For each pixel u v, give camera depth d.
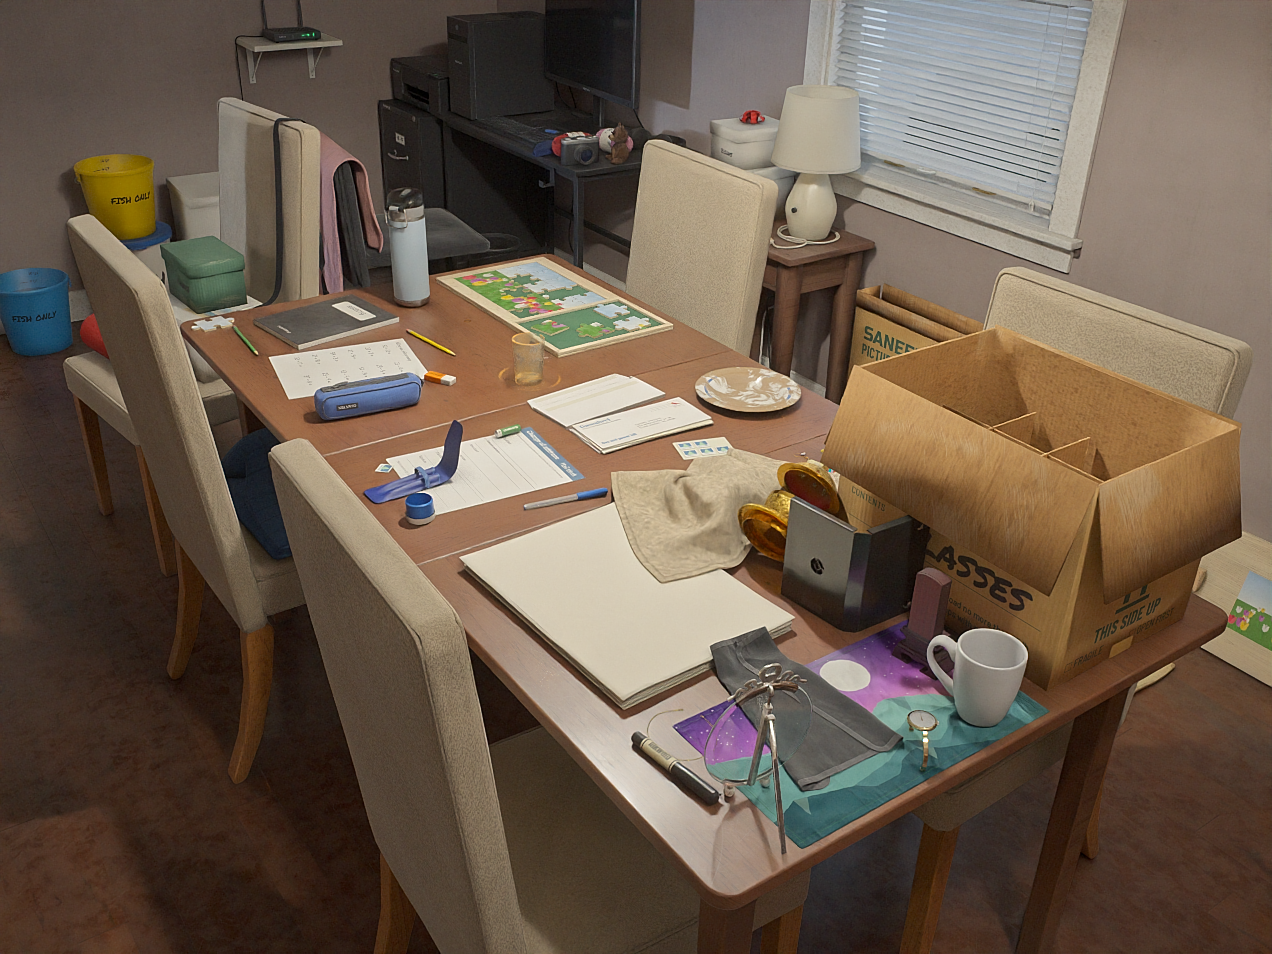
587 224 4.780
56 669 2.734
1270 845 2.358
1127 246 2.908
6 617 2.903
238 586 2.229
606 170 3.920
